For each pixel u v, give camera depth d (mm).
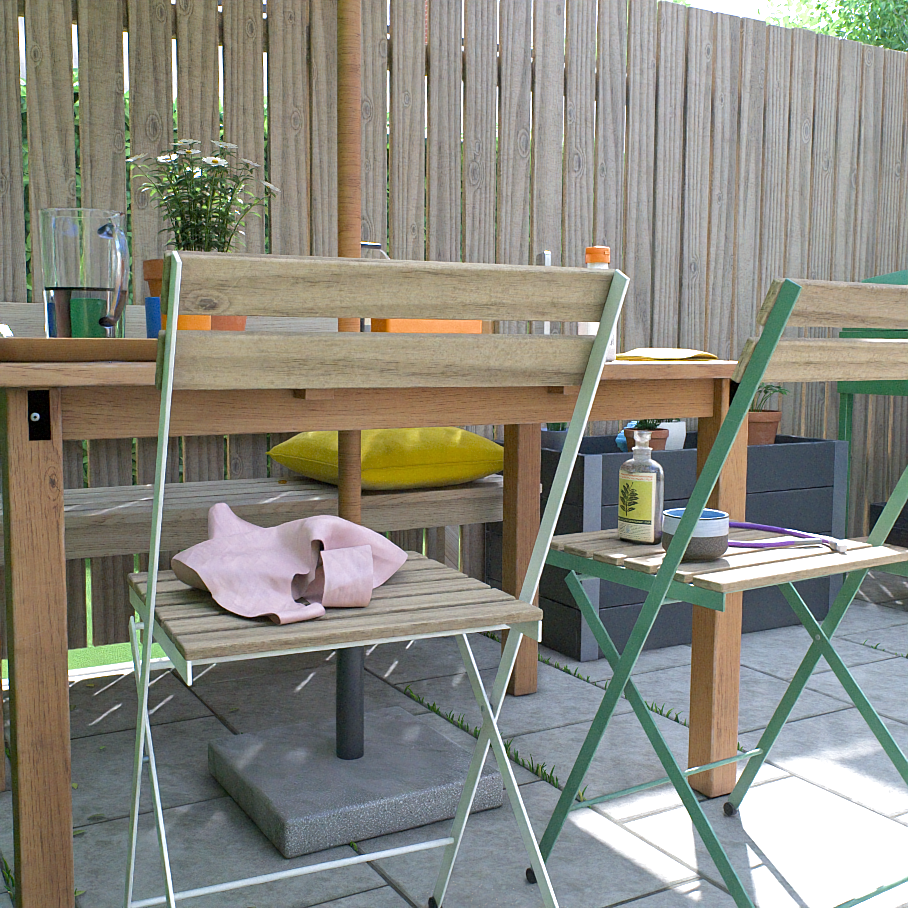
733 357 3377
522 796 1824
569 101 2990
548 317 1006
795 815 1760
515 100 2903
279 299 892
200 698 2321
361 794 1680
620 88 3072
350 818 1636
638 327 3178
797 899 1493
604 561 1405
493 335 1001
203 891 1245
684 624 2749
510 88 2892
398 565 1222
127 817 1733
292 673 2491
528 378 1036
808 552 1426
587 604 1421
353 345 942
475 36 2826
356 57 1720
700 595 1270
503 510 2342
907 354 1314
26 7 2286
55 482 1248
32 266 2338
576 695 2350
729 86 3273
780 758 2001
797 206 3458
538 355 1025
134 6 2395
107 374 1218
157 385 893
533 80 2937
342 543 1179
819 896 1501
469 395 1537
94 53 2362
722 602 1242
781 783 1888
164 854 1036
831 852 1632
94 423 1283
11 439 1220
